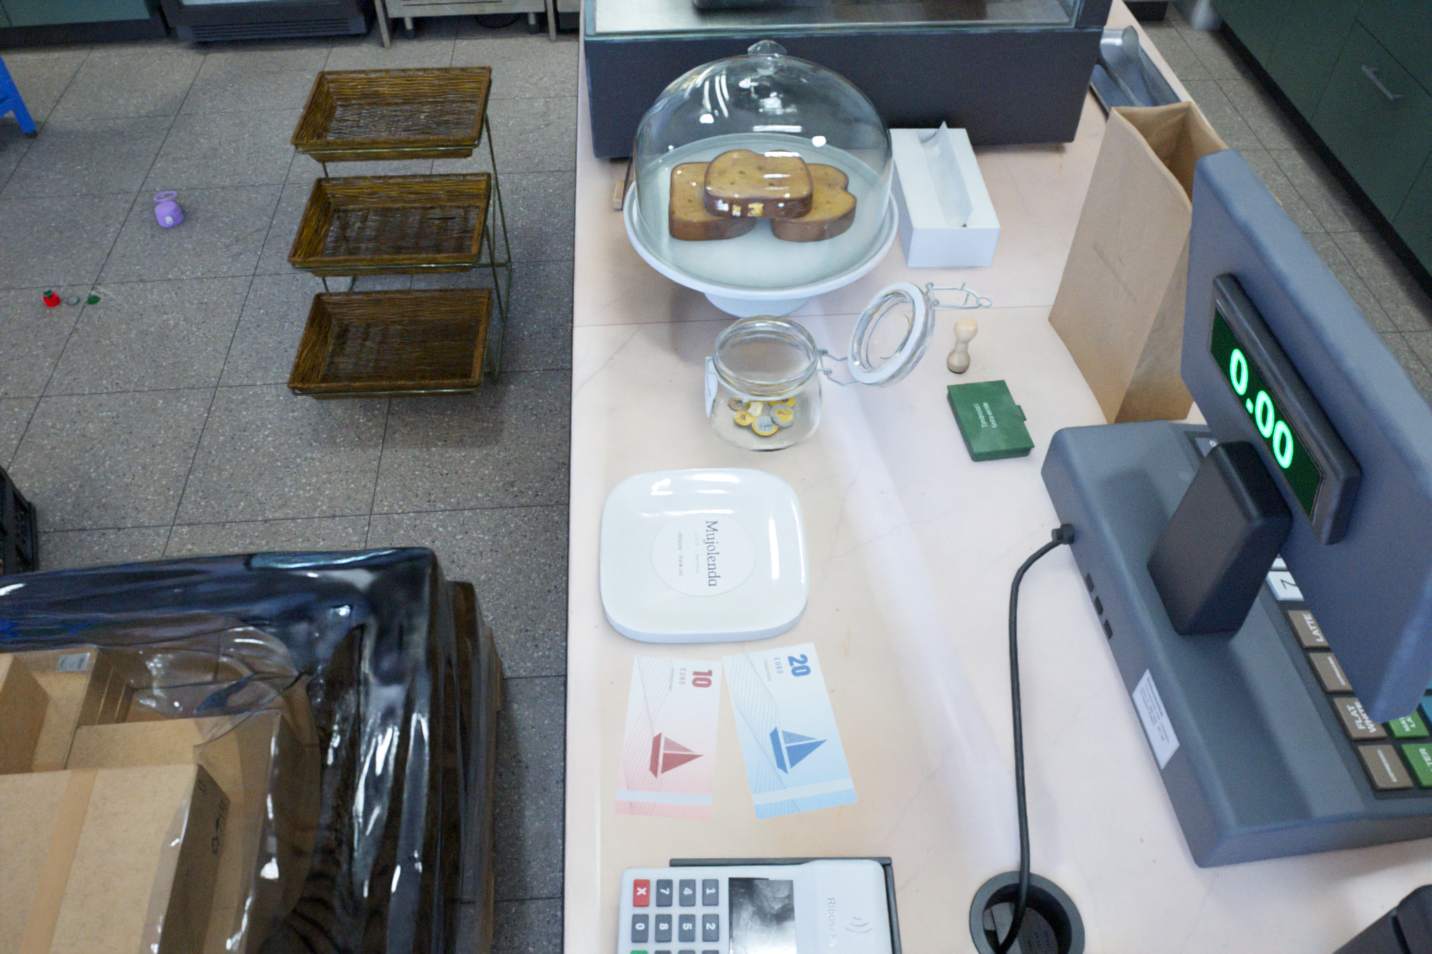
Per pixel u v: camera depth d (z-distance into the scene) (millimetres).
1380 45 2699
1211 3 3506
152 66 3391
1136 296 936
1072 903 711
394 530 2164
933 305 909
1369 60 2746
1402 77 2626
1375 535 569
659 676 825
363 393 2231
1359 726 730
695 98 1215
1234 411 736
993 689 820
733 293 978
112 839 1117
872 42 1180
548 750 1852
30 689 1307
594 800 759
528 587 2076
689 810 754
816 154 1132
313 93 2393
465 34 3523
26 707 1295
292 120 3173
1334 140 2917
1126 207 930
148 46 3478
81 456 2288
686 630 834
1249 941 696
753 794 762
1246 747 716
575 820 749
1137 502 857
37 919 1059
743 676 825
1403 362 2519
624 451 977
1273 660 761
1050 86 1236
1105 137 940
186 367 2472
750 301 1097
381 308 2424
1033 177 1270
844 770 774
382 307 2419
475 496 2224
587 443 983
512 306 2618
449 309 2429
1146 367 948
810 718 802
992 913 1308
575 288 1129
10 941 1044
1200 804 707
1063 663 835
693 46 1168
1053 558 902
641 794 762
